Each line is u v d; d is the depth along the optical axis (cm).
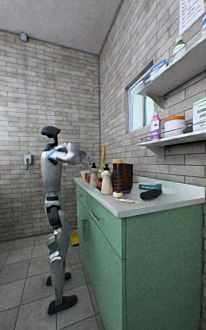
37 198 189.4
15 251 157.0
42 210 192.2
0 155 172.4
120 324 56.7
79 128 206.2
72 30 170.3
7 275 123.7
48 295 104.6
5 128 173.2
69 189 204.4
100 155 219.5
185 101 77.4
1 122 171.5
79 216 144.9
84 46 194.4
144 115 127.3
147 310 59.4
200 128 59.0
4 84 171.0
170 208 60.3
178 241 64.4
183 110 78.8
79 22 160.6
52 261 89.8
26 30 169.2
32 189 186.8
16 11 146.6
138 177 120.9
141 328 58.6
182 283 66.4
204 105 56.9
